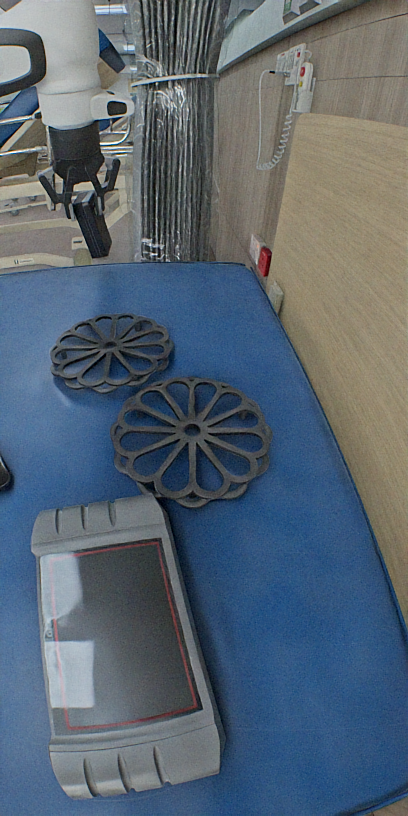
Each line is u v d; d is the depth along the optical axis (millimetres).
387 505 398
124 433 357
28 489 326
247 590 275
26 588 259
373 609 265
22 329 504
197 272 678
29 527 299
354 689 219
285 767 178
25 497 320
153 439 382
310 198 541
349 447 494
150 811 151
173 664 202
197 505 312
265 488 346
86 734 163
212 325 540
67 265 1724
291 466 365
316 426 406
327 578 284
